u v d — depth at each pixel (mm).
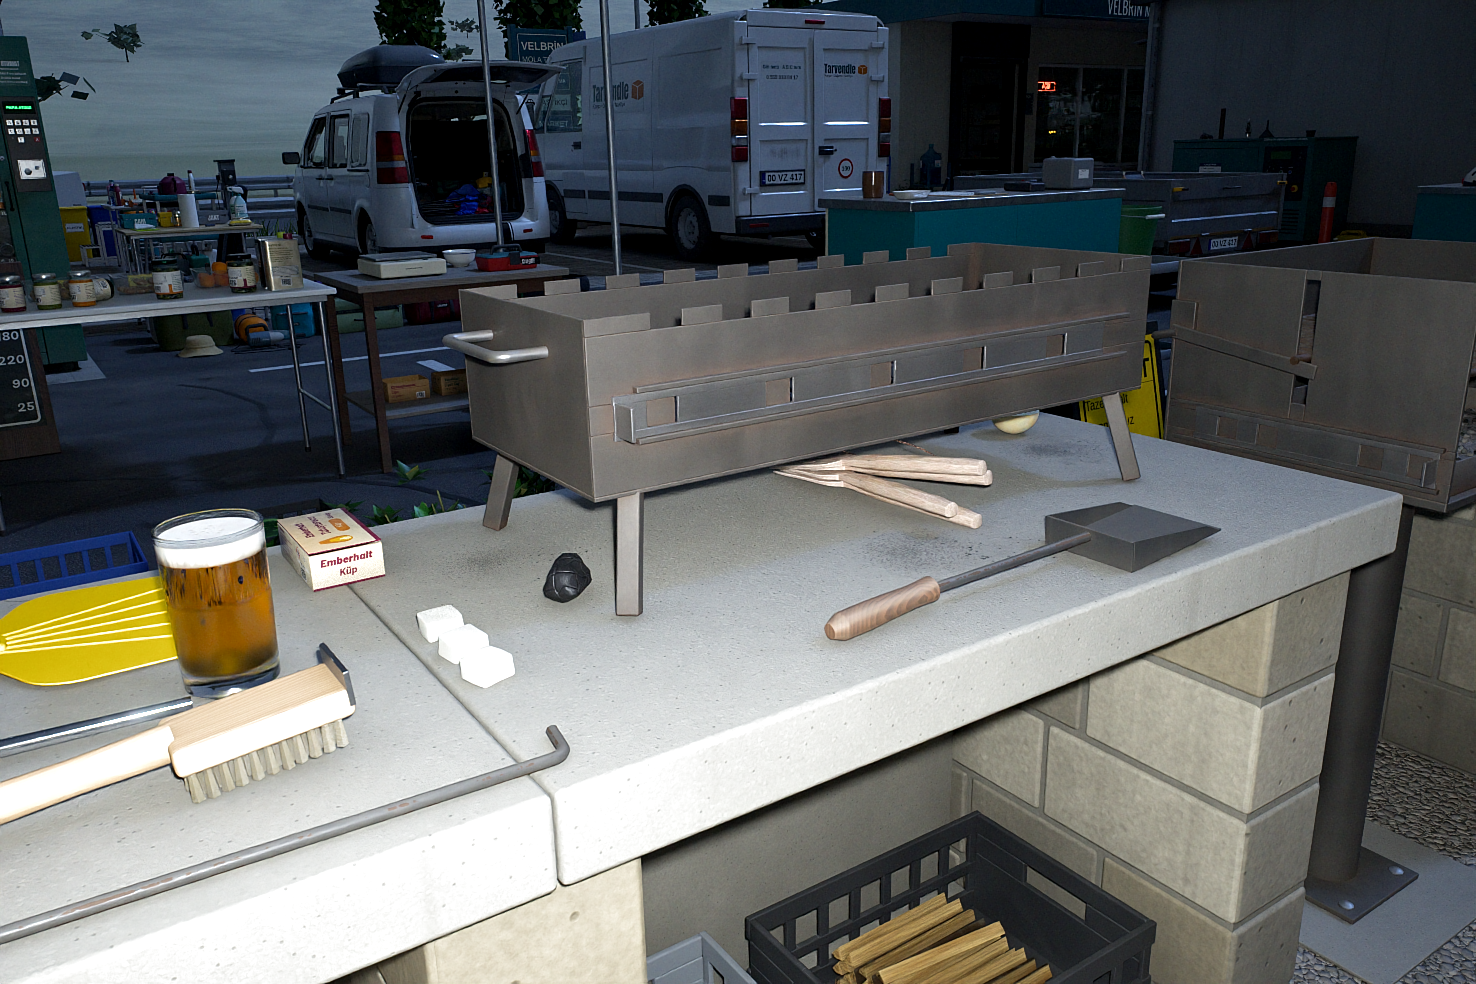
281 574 1075
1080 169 4431
